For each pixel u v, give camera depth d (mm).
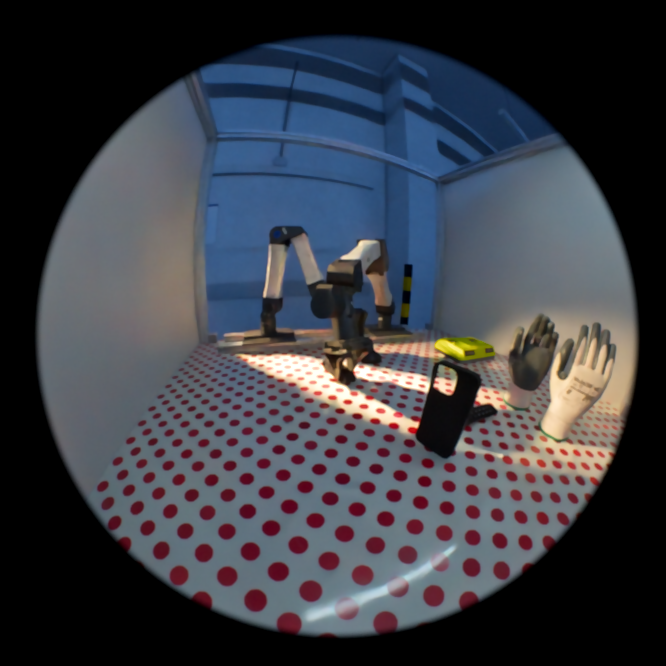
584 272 351
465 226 835
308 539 151
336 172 1825
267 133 568
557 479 158
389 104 1549
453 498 190
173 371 476
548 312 508
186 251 565
